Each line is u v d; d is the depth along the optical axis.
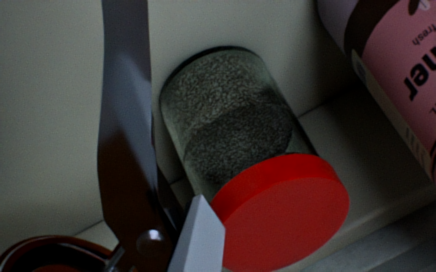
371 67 0.338
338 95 0.442
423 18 0.317
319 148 0.424
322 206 0.340
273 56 0.402
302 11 0.387
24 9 0.330
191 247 0.137
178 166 0.437
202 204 0.150
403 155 0.404
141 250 0.142
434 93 0.303
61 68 0.360
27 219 0.424
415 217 0.404
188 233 0.141
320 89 0.433
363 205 0.395
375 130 0.418
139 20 0.116
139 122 0.126
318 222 0.348
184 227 0.144
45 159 0.397
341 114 0.432
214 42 0.381
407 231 0.401
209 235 0.147
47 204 0.421
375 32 0.334
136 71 0.121
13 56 0.345
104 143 0.128
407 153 0.404
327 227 0.354
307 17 0.391
